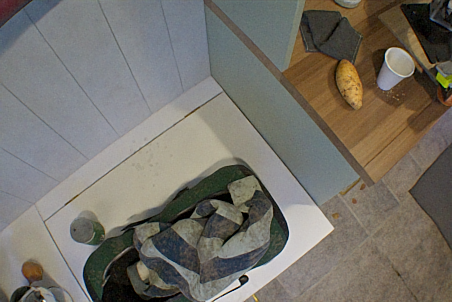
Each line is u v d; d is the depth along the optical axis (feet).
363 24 2.576
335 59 2.477
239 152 3.709
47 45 2.043
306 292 4.785
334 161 2.582
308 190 3.530
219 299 3.294
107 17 2.226
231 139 3.750
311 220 3.503
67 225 3.499
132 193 3.596
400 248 4.922
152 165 3.678
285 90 2.572
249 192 2.760
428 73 2.429
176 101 3.879
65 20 1.980
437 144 5.390
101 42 2.395
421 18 2.444
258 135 3.760
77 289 3.307
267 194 2.843
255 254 2.618
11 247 3.417
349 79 2.252
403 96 2.395
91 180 3.637
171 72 3.393
